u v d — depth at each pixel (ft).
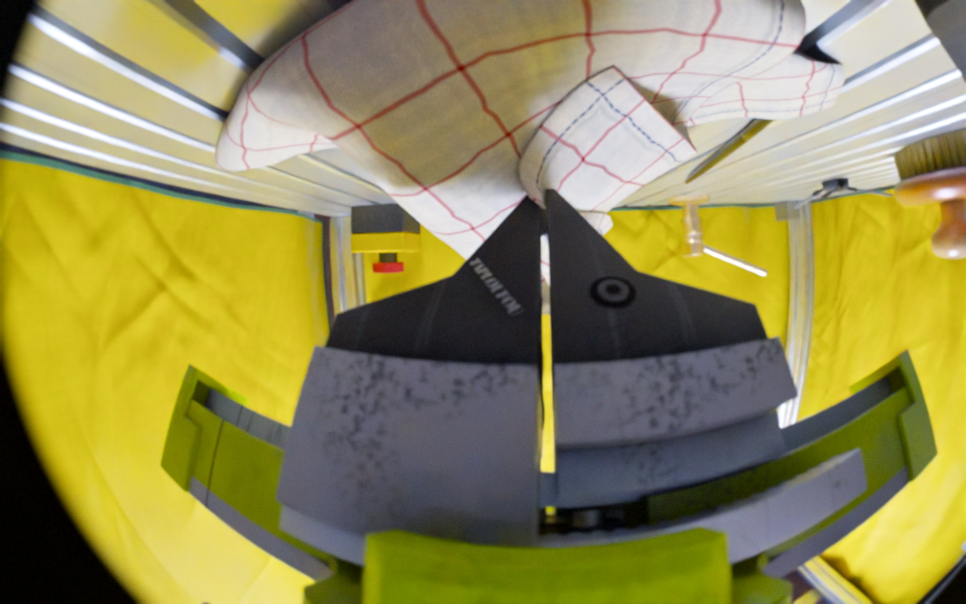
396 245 1.058
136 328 0.292
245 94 0.172
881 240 1.003
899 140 0.352
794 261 1.538
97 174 0.193
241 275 0.780
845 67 0.203
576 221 0.249
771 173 0.772
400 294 0.177
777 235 1.642
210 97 0.205
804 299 1.437
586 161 0.306
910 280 0.760
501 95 0.210
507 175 0.287
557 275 0.190
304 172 0.557
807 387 1.426
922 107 0.204
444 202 0.275
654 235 1.613
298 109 0.168
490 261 0.205
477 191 0.279
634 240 1.603
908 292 0.764
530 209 0.271
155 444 0.224
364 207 1.060
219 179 0.484
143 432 0.203
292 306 1.007
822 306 1.431
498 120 0.231
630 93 0.253
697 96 0.321
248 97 0.171
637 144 0.305
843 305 1.226
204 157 0.348
